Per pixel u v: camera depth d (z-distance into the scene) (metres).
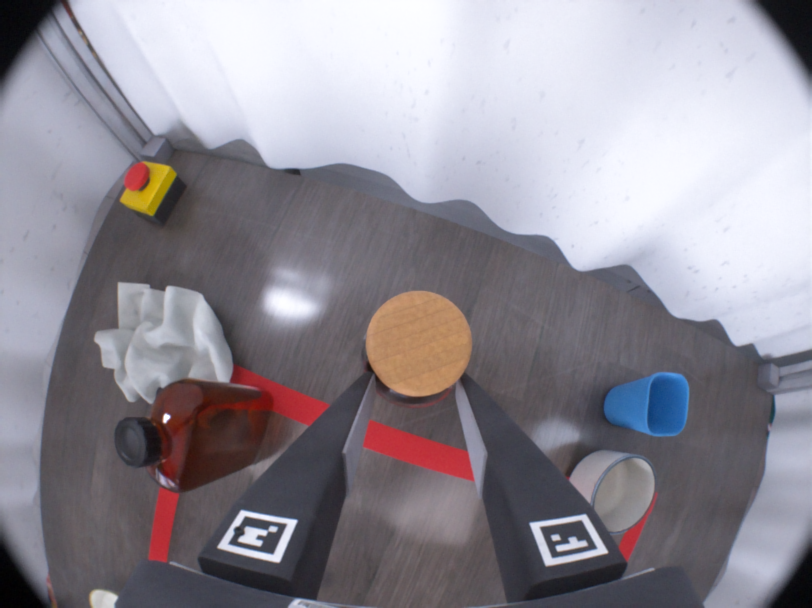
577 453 0.369
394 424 0.374
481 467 0.108
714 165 0.181
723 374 0.394
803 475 0.241
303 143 0.389
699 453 0.367
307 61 0.270
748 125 0.129
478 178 0.385
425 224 0.427
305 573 0.060
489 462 0.103
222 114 0.395
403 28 0.208
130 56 0.258
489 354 0.394
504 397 0.383
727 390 0.388
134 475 0.340
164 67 0.275
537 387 0.386
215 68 0.296
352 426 0.127
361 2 0.199
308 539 0.067
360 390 0.163
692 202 0.239
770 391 0.377
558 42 0.179
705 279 0.323
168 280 0.402
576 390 0.386
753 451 0.364
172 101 0.340
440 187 0.401
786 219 0.176
